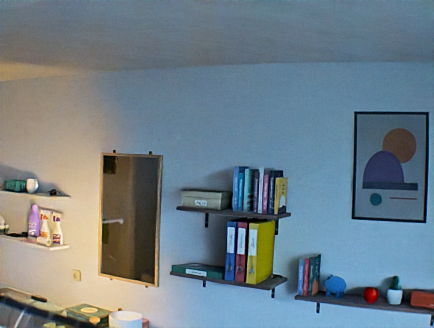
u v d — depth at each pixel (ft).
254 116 10.029
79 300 11.967
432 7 5.444
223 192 9.892
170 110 10.869
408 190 8.661
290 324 9.633
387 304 8.387
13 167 13.031
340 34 7.199
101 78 11.715
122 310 11.387
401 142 8.727
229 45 8.427
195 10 6.375
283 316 9.700
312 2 5.761
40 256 12.557
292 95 9.692
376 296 8.418
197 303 10.532
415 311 8.008
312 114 9.516
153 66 10.789
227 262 9.290
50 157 12.404
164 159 10.918
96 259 11.721
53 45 8.662
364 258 9.039
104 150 11.636
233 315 10.167
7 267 13.156
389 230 8.849
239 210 9.523
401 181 8.719
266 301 9.862
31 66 10.931
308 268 9.009
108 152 11.583
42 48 8.917
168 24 7.142
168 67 10.866
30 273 12.735
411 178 8.640
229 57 9.489
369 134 8.985
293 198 9.660
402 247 8.736
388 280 8.829
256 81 10.018
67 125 12.162
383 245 8.890
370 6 5.704
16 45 8.598
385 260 8.866
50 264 12.396
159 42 8.371
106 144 11.612
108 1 6.013
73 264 12.044
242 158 10.130
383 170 8.866
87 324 3.947
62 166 12.216
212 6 6.167
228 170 10.259
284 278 9.587
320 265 9.402
